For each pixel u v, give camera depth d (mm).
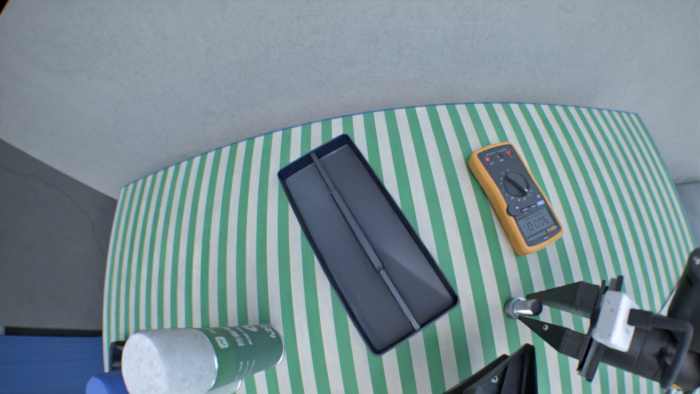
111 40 187
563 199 362
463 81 494
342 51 384
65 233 369
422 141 390
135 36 207
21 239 229
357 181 367
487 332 311
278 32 314
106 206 528
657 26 275
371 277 329
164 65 283
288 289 328
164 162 517
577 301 195
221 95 400
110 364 251
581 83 488
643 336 144
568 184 370
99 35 167
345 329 314
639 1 238
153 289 325
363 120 404
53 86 174
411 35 371
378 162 379
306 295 326
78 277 403
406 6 313
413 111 408
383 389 293
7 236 190
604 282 182
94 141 340
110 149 387
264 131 541
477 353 304
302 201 360
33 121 190
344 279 329
